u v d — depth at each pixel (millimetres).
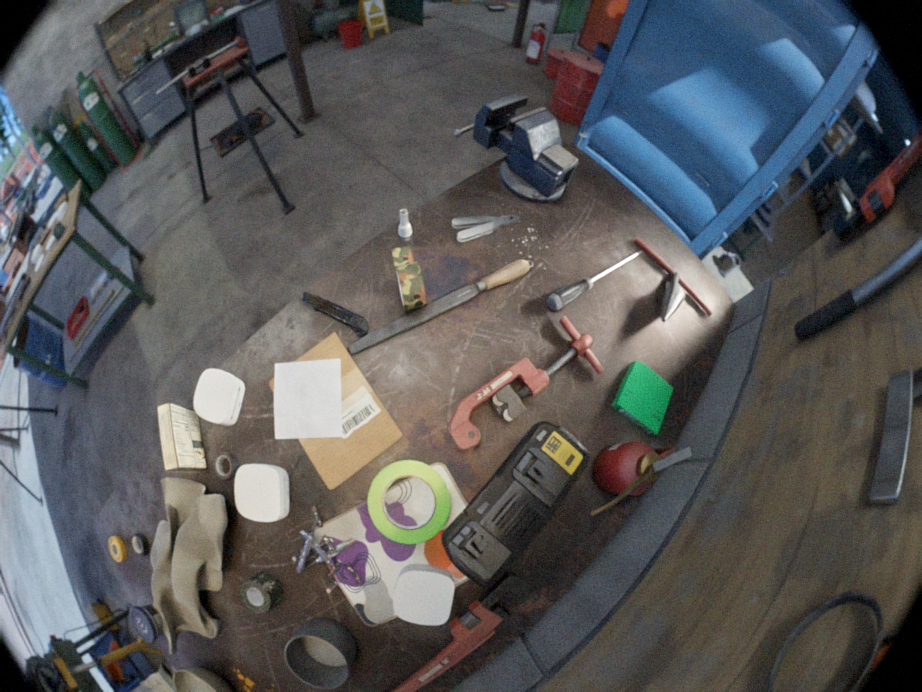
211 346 1412
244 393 507
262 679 337
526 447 480
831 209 2133
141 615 288
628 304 610
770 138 835
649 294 624
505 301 590
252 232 1635
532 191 659
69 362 1088
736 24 522
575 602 400
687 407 550
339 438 493
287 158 1840
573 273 621
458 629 391
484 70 2357
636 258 651
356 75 2239
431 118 2024
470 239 627
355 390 518
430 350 553
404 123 1989
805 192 2861
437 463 494
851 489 104
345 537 448
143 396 1290
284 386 511
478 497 452
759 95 728
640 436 528
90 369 1284
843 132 1506
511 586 421
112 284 1270
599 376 558
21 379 1114
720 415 451
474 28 2809
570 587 447
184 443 412
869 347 142
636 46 1087
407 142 1917
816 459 173
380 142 1907
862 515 76
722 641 137
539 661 330
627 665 203
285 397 506
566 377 553
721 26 600
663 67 1070
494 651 400
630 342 584
